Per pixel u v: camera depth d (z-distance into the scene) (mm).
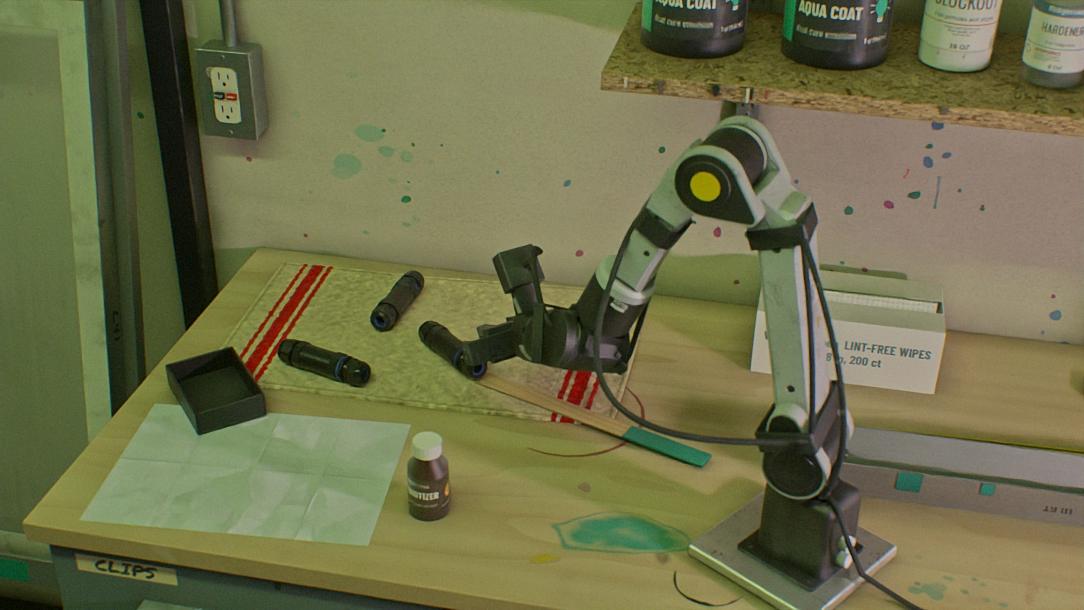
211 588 1370
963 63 1384
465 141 1730
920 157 1618
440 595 1291
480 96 1694
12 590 2343
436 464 1348
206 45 1706
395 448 1477
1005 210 1630
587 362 1310
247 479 1425
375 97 1724
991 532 1378
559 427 1519
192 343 1653
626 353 1320
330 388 1568
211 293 1901
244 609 1375
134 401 1544
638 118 1666
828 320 1126
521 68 1664
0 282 2002
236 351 1632
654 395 1578
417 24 1662
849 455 1455
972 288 1690
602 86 1379
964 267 1678
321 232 1843
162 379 1584
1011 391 1603
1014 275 1670
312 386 1571
